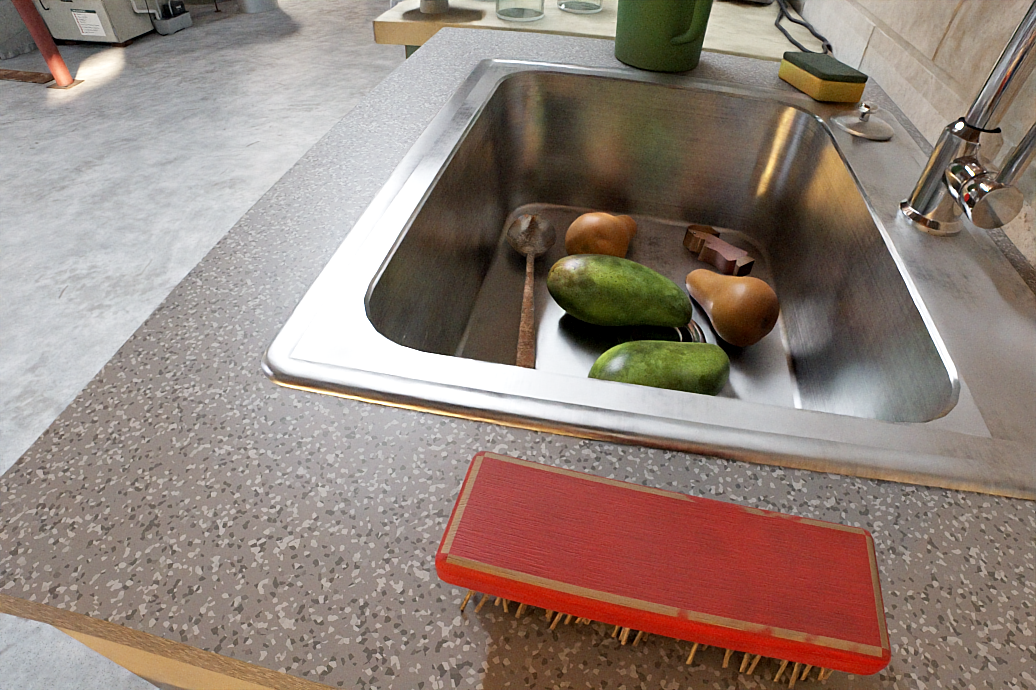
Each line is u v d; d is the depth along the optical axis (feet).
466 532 0.620
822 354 1.616
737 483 0.845
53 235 6.385
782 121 2.046
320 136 8.378
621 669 0.650
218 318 1.068
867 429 0.915
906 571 0.740
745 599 0.570
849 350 1.457
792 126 2.032
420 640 0.667
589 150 2.270
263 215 1.336
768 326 1.772
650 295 1.818
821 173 1.843
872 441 0.897
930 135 1.868
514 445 0.886
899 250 1.318
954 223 1.375
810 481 0.849
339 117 8.904
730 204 2.305
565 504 0.649
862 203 1.516
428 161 1.530
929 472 0.846
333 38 12.218
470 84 1.958
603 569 0.593
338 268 1.171
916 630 0.681
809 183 1.939
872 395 1.299
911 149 1.770
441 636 0.672
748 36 2.939
